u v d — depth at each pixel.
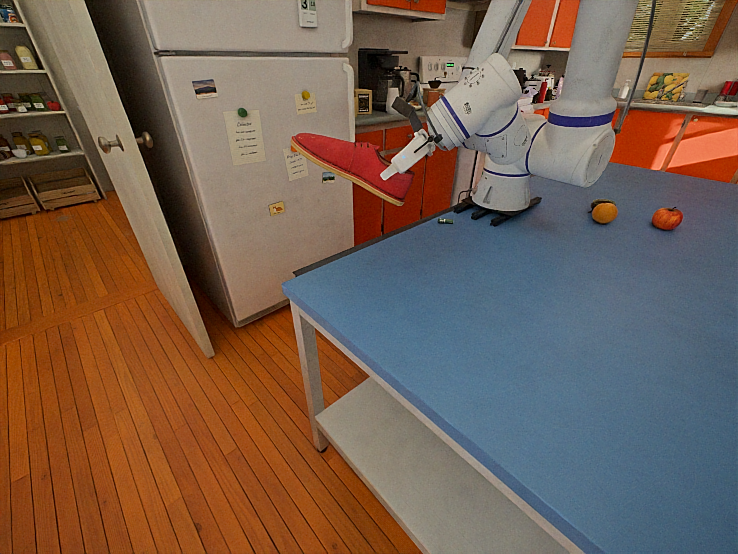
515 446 0.471
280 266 1.654
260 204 1.443
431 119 0.674
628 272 0.857
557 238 1.018
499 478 0.461
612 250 0.955
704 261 0.905
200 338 1.483
